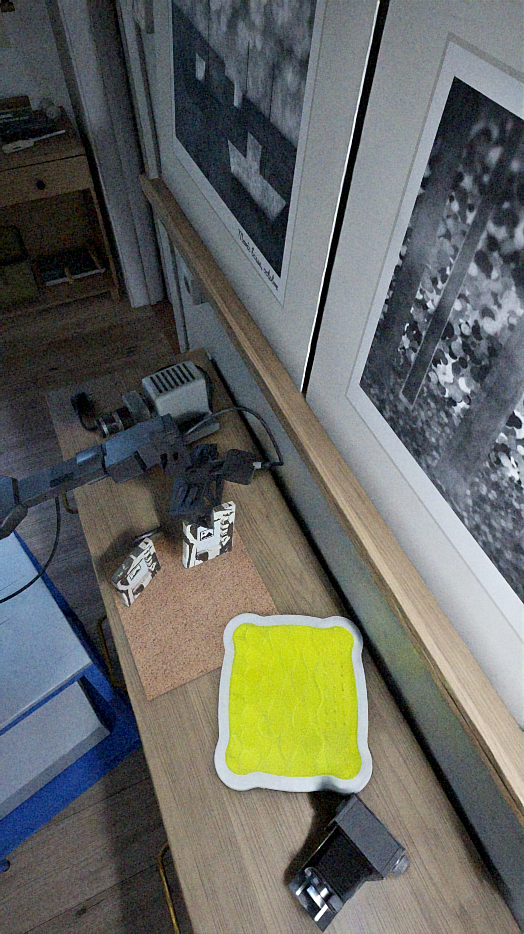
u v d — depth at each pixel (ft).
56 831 5.078
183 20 2.721
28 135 7.510
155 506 4.021
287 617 3.448
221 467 2.889
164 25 2.966
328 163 1.902
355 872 2.481
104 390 4.699
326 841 2.749
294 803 2.945
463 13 1.275
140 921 4.708
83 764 4.937
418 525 1.964
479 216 1.370
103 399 4.640
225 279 3.090
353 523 2.123
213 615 3.526
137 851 4.978
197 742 3.120
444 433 1.701
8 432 7.796
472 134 1.330
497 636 1.726
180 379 4.064
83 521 3.960
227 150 2.636
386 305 1.804
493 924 2.662
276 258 2.451
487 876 2.762
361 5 1.568
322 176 1.955
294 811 2.925
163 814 2.929
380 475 2.113
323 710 3.184
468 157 1.357
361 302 1.930
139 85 4.081
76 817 5.135
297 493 3.896
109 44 6.588
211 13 2.427
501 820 2.571
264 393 2.629
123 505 4.031
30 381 8.364
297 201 2.157
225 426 4.445
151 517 3.968
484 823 2.765
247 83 2.287
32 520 6.960
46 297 8.947
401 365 1.812
